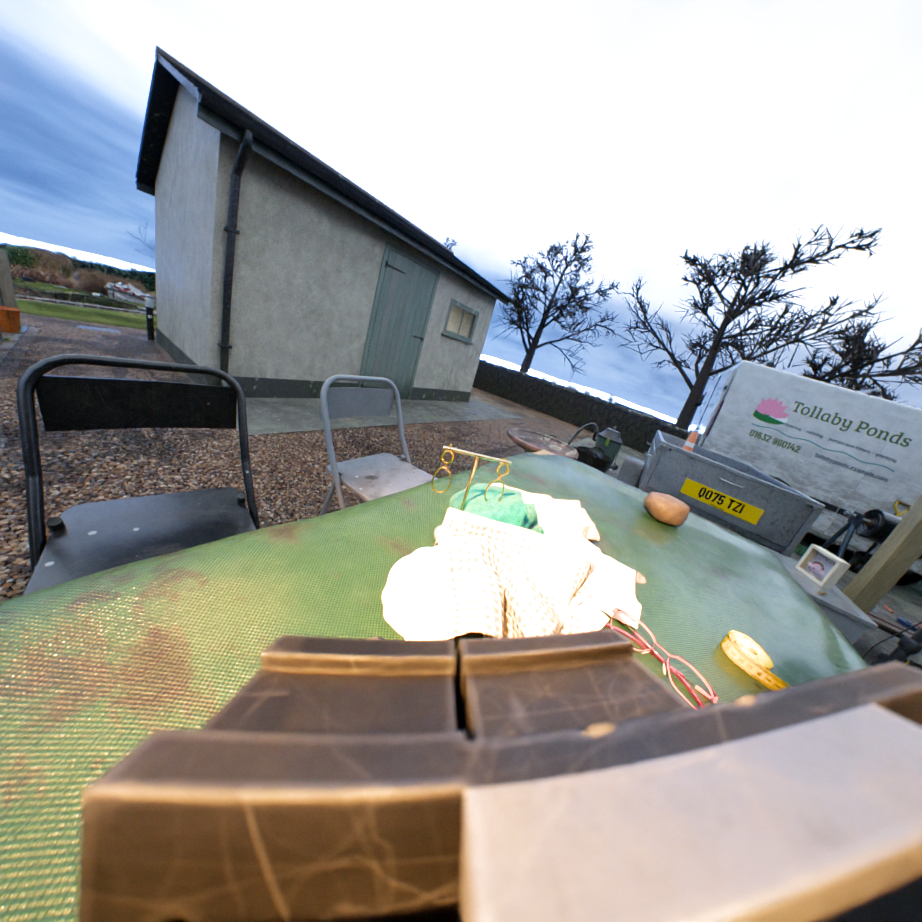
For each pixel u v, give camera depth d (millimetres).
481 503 389
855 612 985
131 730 131
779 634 378
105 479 1163
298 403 3086
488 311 5614
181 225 2621
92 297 6343
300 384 3224
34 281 6541
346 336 3469
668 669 263
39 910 79
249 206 2157
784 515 1585
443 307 4607
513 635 248
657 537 606
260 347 2717
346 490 1770
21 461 1082
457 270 4235
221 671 173
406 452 1317
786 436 3318
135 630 170
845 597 1097
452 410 5004
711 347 15254
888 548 1137
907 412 2661
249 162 2024
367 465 1163
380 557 331
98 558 446
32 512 433
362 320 3554
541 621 231
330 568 287
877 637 1747
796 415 3233
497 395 9016
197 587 209
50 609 161
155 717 140
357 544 336
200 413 681
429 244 3516
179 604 194
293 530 312
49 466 1114
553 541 347
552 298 24442
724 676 285
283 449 2001
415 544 374
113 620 169
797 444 3263
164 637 174
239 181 1986
